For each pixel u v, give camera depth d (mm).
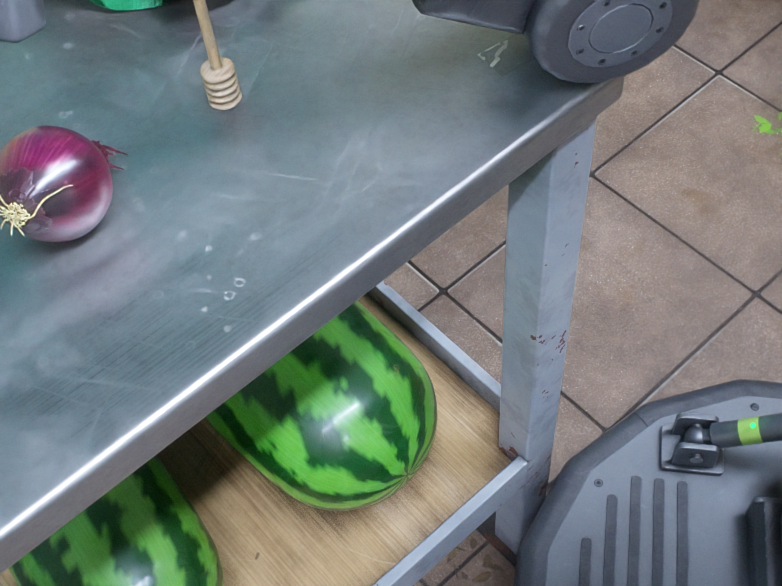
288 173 595
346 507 958
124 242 576
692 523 986
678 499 999
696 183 1539
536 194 702
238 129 618
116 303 553
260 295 549
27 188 527
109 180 558
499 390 1063
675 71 1670
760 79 1647
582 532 989
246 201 586
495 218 1528
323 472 920
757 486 1002
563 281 795
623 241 1489
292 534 1023
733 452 1024
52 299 557
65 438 510
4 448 509
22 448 508
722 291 1430
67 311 552
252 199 586
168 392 520
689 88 1647
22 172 529
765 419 962
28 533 496
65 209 538
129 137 620
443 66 635
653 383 1357
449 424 1079
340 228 571
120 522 883
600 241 1492
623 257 1473
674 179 1546
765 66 1662
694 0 556
